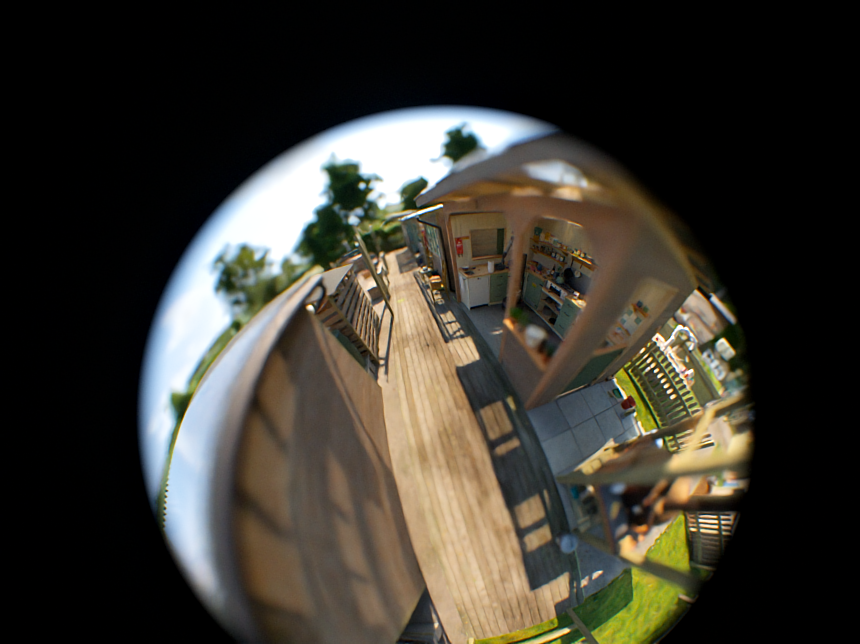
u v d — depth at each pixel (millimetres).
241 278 6486
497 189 554
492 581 1414
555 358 1213
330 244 6858
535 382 1725
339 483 1111
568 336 949
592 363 1457
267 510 450
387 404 2674
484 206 825
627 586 756
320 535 702
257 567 242
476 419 2316
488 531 1717
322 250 8347
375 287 4115
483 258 2486
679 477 286
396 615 782
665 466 396
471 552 1636
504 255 2075
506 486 1903
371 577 874
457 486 2011
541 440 2034
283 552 412
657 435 849
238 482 265
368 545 1073
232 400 317
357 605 582
